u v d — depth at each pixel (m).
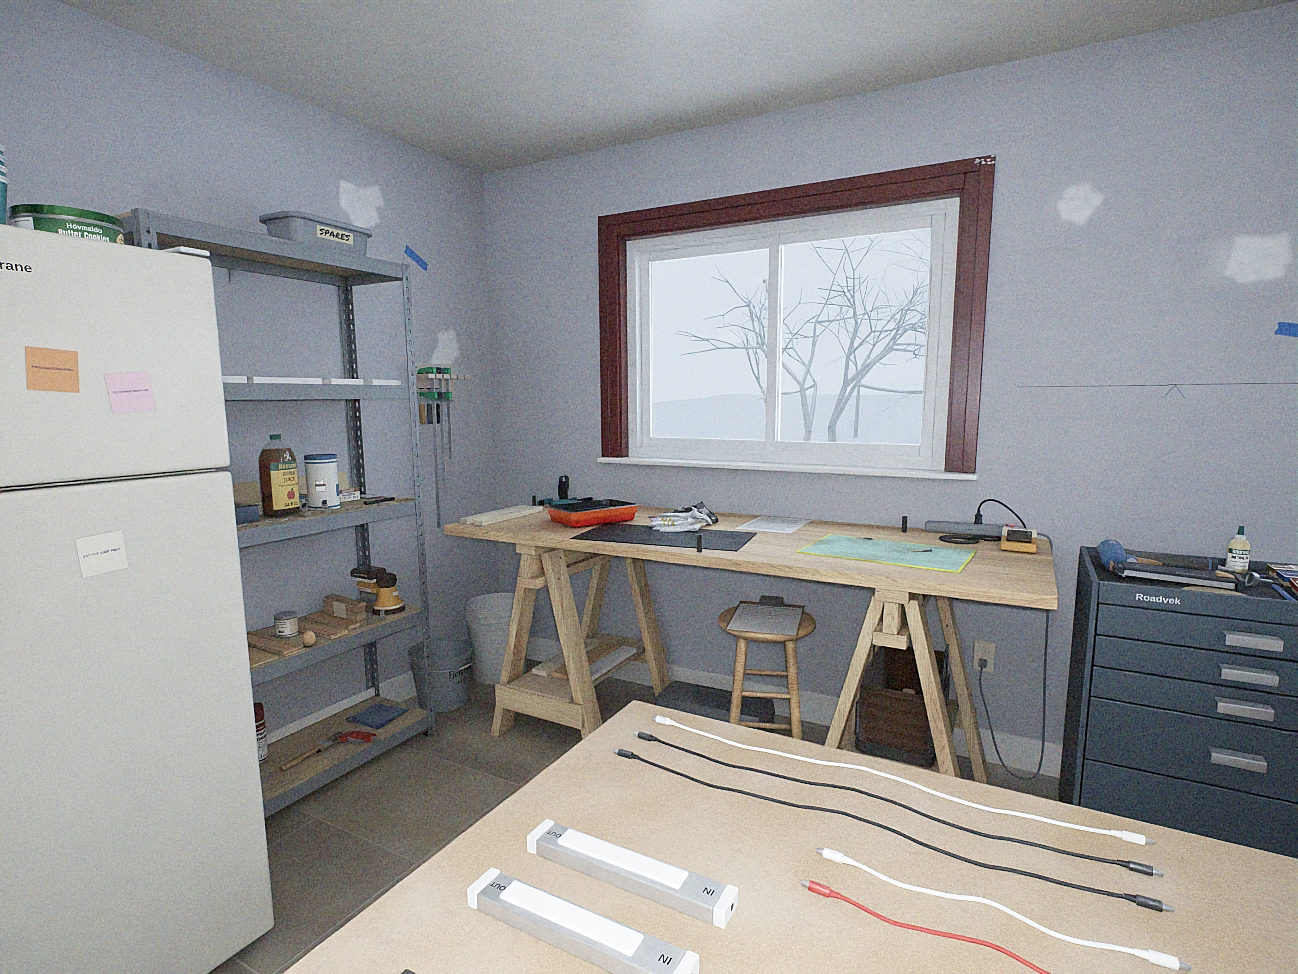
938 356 2.483
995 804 0.815
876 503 2.603
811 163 2.555
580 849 0.706
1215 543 2.123
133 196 2.030
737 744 0.952
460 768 2.495
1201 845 0.738
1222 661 1.536
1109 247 2.154
